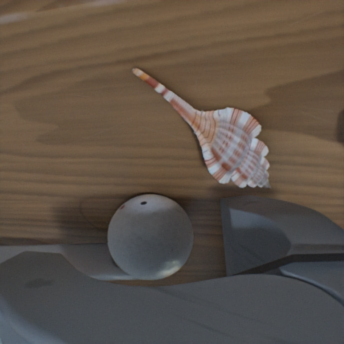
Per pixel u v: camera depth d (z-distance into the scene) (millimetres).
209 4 143
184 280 327
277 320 95
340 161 192
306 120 176
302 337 89
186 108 177
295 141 187
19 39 169
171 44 159
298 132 183
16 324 106
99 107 193
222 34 151
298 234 130
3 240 332
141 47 162
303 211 147
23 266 144
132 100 186
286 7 138
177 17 149
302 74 158
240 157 177
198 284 112
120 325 99
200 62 163
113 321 101
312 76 158
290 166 201
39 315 107
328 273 109
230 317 98
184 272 315
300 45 149
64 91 189
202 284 111
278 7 139
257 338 90
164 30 154
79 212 273
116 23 155
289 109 173
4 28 166
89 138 212
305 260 112
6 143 228
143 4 147
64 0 156
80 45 167
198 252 286
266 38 149
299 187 212
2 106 204
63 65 176
